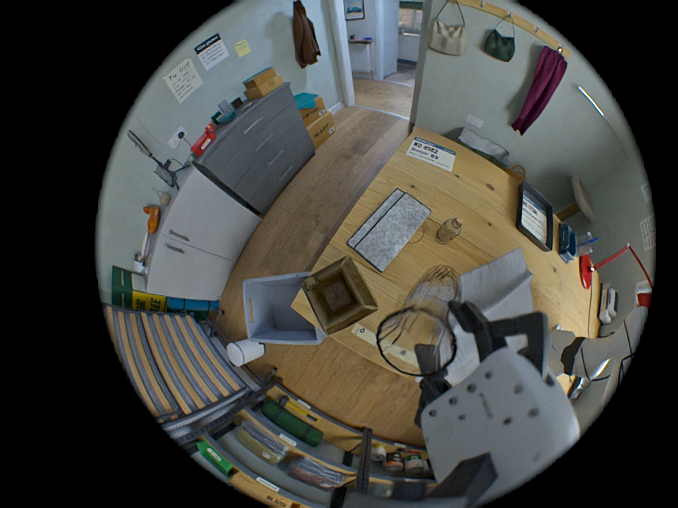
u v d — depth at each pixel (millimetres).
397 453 549
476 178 423
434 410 76
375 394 853
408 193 398
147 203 318
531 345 55
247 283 636
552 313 295
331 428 661
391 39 1308
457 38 368
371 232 372
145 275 297
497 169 437
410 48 1913
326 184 1309
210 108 473
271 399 714
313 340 559
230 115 518
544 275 332
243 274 1109
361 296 219
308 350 952
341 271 230
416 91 1144
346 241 376
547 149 680
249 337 548
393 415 788
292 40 517
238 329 975
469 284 339
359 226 386
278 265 1126
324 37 678
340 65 1096
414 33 1645
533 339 56
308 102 1017
